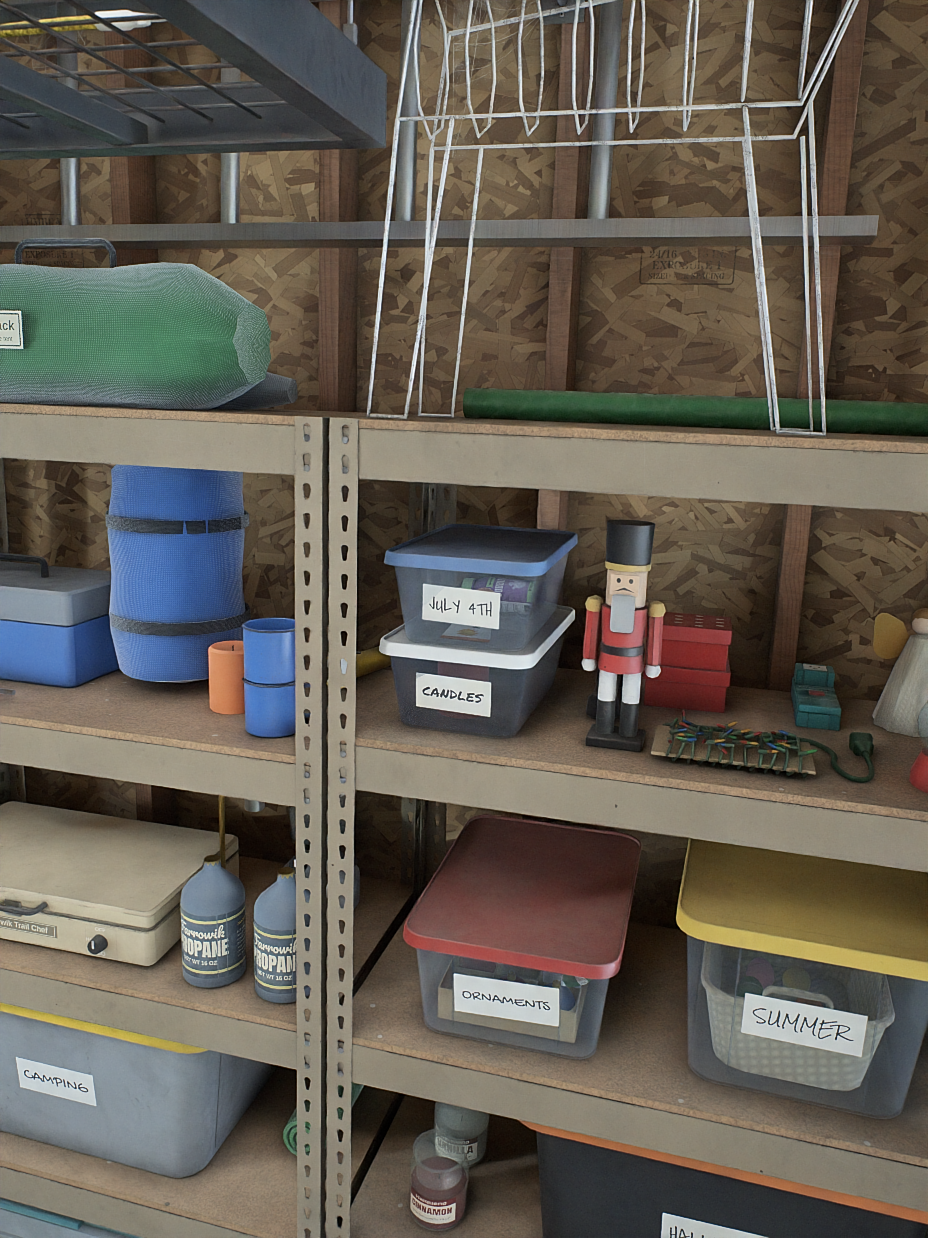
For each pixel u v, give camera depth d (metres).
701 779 1.195
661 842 1.810
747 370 1.607
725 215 1.570
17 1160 1.636
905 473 1.055
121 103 0.919
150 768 1.394
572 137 1.524
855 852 1.151
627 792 1.212
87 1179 1.602
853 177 1.511
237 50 0.631
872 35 1.467
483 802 1.266
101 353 1.309
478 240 1.484
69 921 1.552
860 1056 1.247
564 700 1.493
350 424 1.209
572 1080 1.322
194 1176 1.616
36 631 1.577
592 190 1.433
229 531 1.540
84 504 1.995
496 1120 1.766
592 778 1.220
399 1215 1.553
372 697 1.599
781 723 1.420
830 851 1.159
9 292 1.345
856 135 1.499
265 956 1.449
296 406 1.830
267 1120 1.746
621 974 1.572
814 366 1.497
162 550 1.487
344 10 1.594
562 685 1.572
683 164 1.571
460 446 1.180
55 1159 1.641
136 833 1.785
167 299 1.286
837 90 1.416
